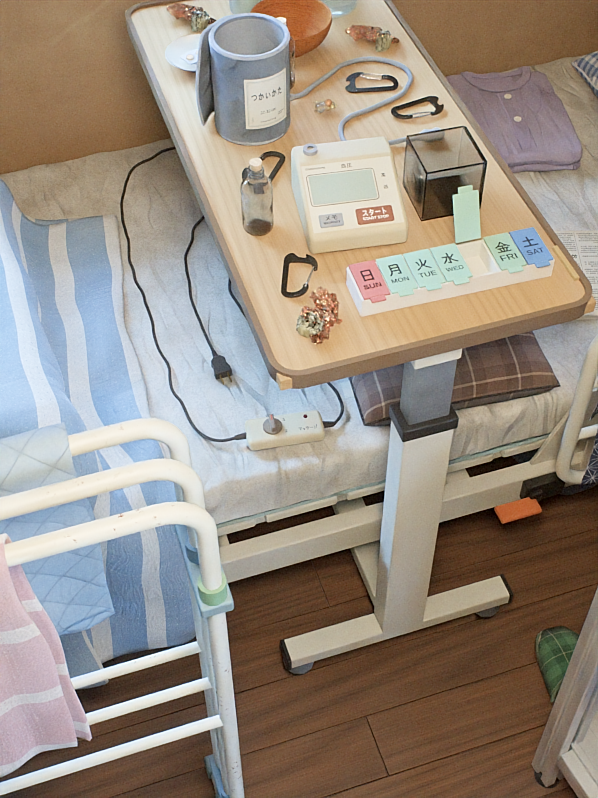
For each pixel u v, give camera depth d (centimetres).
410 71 162.5
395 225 137.3
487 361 165.6
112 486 95.0
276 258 138.3
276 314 132.1
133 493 156.3
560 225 196.9
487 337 130.8
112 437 98.0
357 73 162.2
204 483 161.8
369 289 130.5
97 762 122.0
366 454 166.3
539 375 166.3
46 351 161.5
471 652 187.5
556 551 200.1
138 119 219.0
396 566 164.7
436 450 145.8
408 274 132.0
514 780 173.6
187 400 172.0
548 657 182.4
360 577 196.9
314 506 171.6
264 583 196.3
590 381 153.5
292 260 137.3
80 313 181.2
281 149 152.1
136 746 122.8
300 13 168.2
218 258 192.0
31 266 186.7
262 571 173.8
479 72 237.0
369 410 162.9
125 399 169.8
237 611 192.8
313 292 131.7
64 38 201.8
